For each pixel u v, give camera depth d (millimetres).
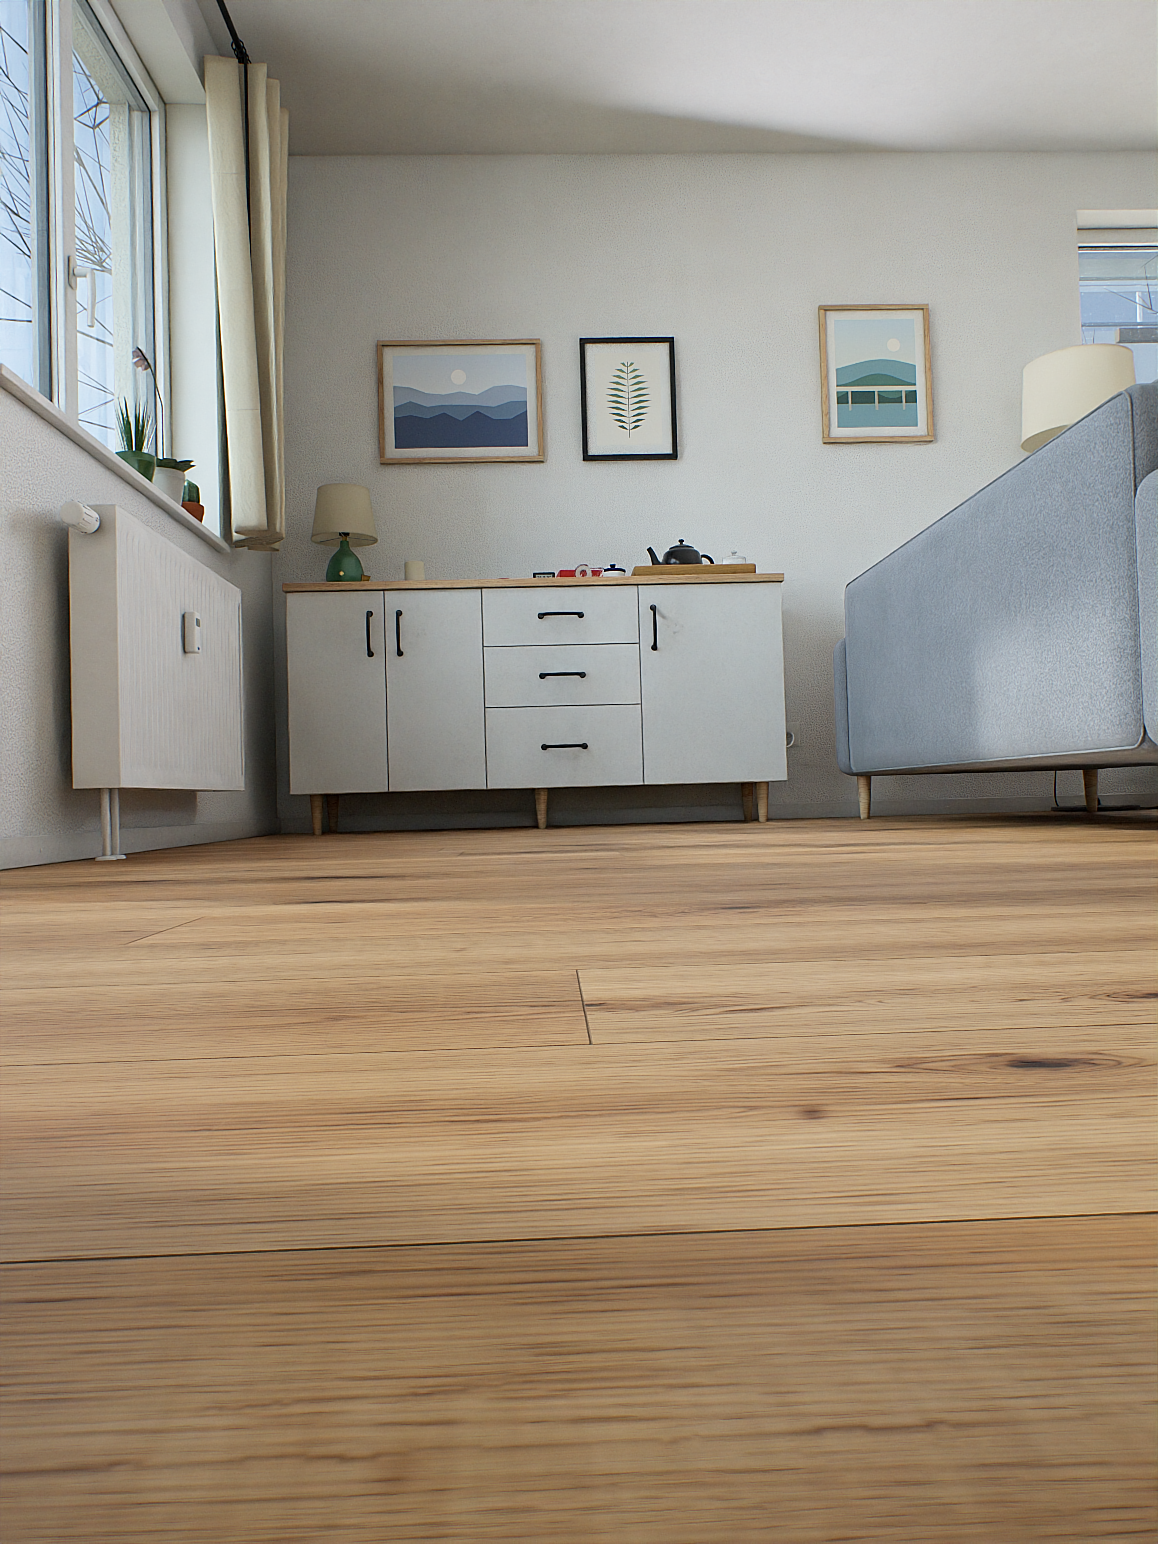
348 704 3551
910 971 584
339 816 3942
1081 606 2004
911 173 4099
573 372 4031
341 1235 248
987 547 2402
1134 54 3586
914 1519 146
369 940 783
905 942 695
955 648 2617
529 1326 203
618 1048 425
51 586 2164
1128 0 3338
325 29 3364
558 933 792
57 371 2536
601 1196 268
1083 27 3451
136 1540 146
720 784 4011
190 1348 198
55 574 2184
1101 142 4073
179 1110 355
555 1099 355
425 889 1226
